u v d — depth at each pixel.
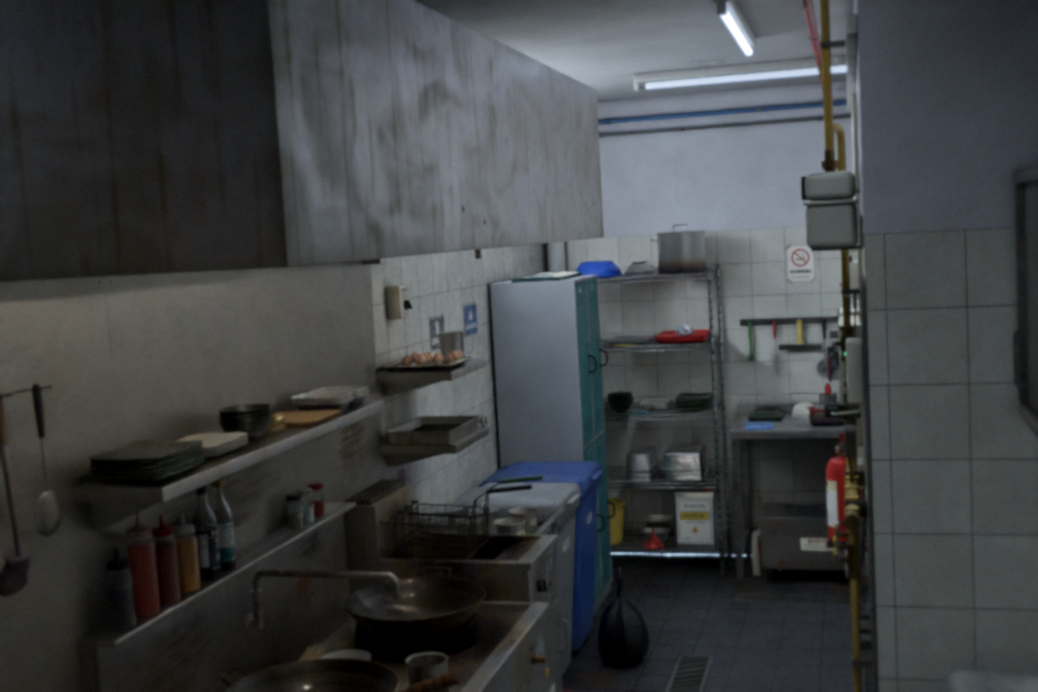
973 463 3.210
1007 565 3.214
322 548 4.234
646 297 7.577
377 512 4.475
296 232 2.062
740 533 6.920
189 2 2.027
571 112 4.143
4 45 2.126
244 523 3.821
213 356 3.668
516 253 7.014
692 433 7.588
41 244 2.147
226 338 3.747
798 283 7.330
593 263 7.225
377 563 4.475
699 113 7.324
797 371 7.384
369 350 4.847
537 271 7.469
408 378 4.857
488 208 3.159
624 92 7.105
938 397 3.216
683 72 6.193
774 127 7.275
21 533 2.805
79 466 3.021
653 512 7.703
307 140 2.116
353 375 4.685
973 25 3.103
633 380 7.651
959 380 3.198
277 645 3.887
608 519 6.961
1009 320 3.152
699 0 4.305
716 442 7.043
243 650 3.673
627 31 4.897
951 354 3.197
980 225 3.147
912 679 3.309
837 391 7.334
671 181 7.465
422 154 2.683
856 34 3.202
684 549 7.190
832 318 7.295
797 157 7.258
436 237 2.757
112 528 3.146
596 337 6.795
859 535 3.702
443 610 4.133
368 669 3.404
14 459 2.790
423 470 5.406
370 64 2.406
